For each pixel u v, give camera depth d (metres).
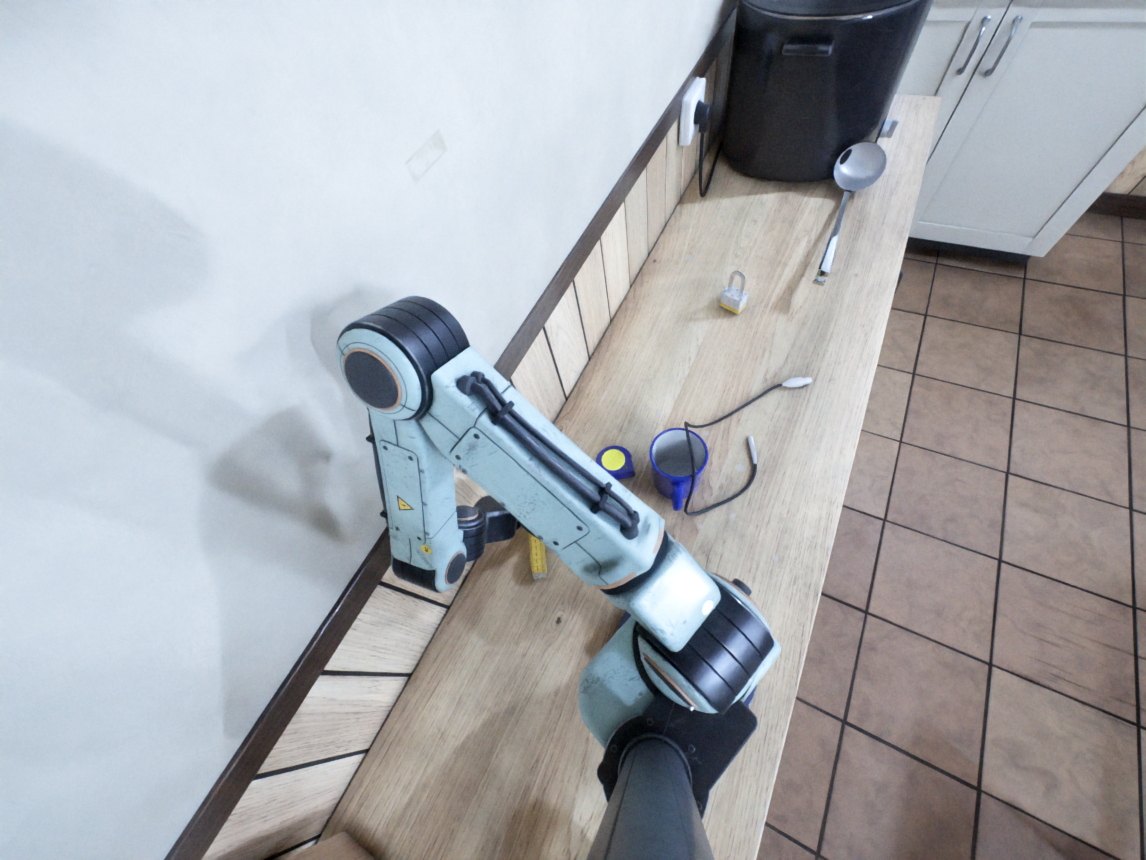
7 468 0.215
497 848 0.521
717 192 1.024
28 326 0.207
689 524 0.668
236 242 0.270
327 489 0.392
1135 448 1.434
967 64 1.367
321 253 0.319
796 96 0.844
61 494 0.236
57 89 0.192
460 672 0.619
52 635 0.252
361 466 0.419
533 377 0.672
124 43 0.205
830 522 0.637
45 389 0.218
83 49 0.195
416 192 0.375
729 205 0.996
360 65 0.301
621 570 0.286
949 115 1.514
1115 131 1.378
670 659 0.299
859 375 0.742
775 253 0.904
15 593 0.232
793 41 0.774
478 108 0.405
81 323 0.222
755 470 0.686
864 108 0.849
